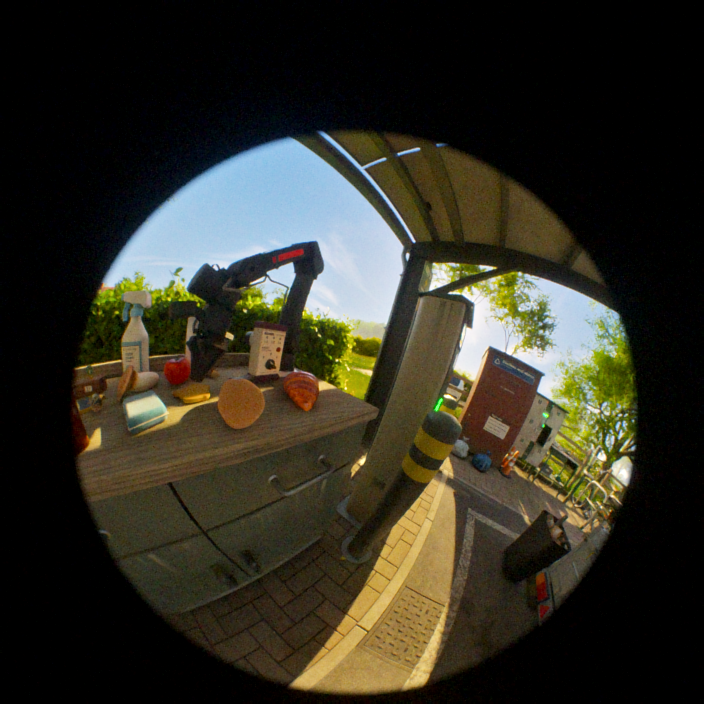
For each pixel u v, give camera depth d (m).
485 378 1.995
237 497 0.201
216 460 0.144
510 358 1.665
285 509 0.323
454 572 0.584
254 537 0.268
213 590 0.177
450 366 0.539
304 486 0.262
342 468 0.460
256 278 0.232
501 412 1.890
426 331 0.543
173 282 0.401
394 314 1.488
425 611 0.368
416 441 0.430
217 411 0.208
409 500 0.453
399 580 0.563
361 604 0.419
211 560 0.171
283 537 0.373
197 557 0.140
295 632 0.224
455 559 0.679
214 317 0.197
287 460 0.266
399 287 1.409
